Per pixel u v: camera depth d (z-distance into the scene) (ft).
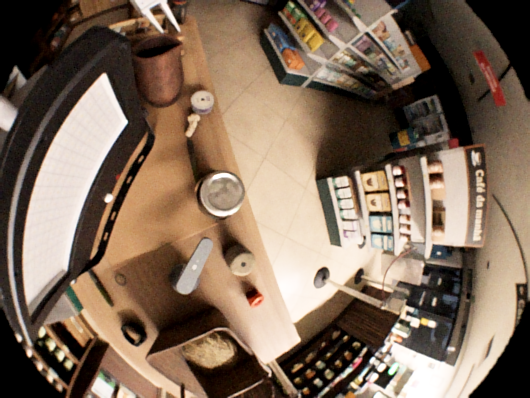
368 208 4.092
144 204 1.016
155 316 0.955
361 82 6.292
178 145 1.151
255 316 1.389
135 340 0.769
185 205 1.172
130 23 0.691
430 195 2.466
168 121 1.105
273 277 1.504
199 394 0.701
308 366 4.089
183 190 1.168
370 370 3.161
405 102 11.759
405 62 3.986
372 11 1.690
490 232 3.493
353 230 4.777
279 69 4.804
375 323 4.769
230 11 4.270
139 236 0.982
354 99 7.960
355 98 7.603
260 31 4.993
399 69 5.023
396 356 4.977
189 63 1.160
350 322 5.499
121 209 0.921
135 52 0.505
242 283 1.353
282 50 4.236
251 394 3.209
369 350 3.567
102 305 0.725
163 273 1.047
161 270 1.042
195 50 1.178
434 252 10.598
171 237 1.105
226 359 1.065
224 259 1.294
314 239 5.556
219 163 1.313
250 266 1.158
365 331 4.622
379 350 3.473
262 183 4.683
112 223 0.871
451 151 1.984
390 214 3.685
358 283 7.016
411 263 6.539
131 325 0.785
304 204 5.382
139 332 0.783
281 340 1.522
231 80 4.317
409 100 11.194
